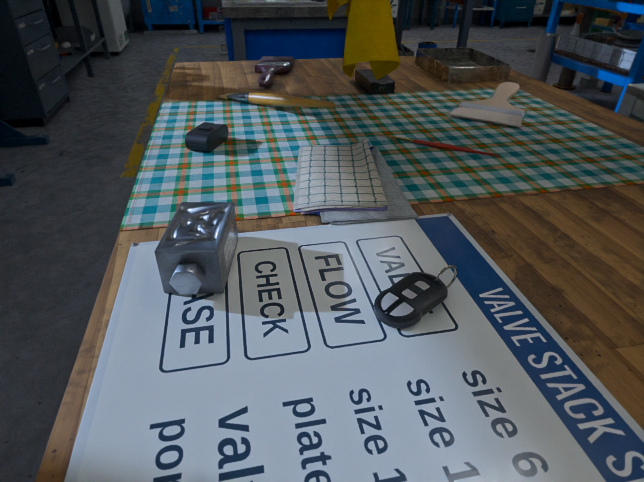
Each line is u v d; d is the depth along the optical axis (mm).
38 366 1363
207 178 516
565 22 8008
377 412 258
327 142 617
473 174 535
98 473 226
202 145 570
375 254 390
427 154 585
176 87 845
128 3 6253
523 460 235
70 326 1506
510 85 858
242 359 289
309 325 316
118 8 5210
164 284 337
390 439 244
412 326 317
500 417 256
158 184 501
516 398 267
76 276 1732
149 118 3309
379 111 737
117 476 225
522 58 5324
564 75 4135
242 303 334
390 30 706
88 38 4574
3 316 1542
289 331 311
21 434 1175
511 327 317
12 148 2792
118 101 3655
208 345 299
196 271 322
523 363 290
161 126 661
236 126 666
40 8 3195
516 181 521
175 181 508
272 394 267
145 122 3236
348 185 486
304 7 1840
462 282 359
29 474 1087
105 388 269
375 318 323
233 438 243
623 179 529
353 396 267
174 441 241
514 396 268
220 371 281
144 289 346
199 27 6423
